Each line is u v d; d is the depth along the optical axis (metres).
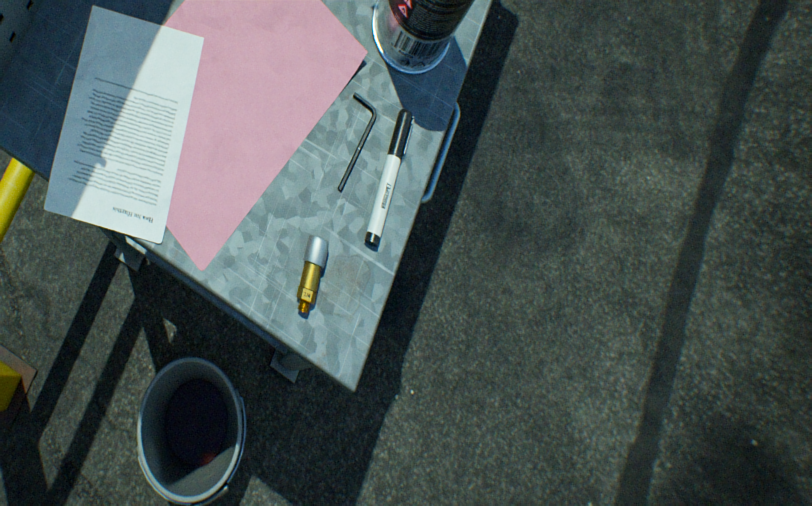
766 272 1.603
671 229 1.619
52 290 1.556
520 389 1.531
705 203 1.635
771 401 1.544
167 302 1.556
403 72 0.764
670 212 1.628
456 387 1.529
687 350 1.560
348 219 0.729
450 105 0.760
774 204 1.638
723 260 1.606
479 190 1.630
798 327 1.579
